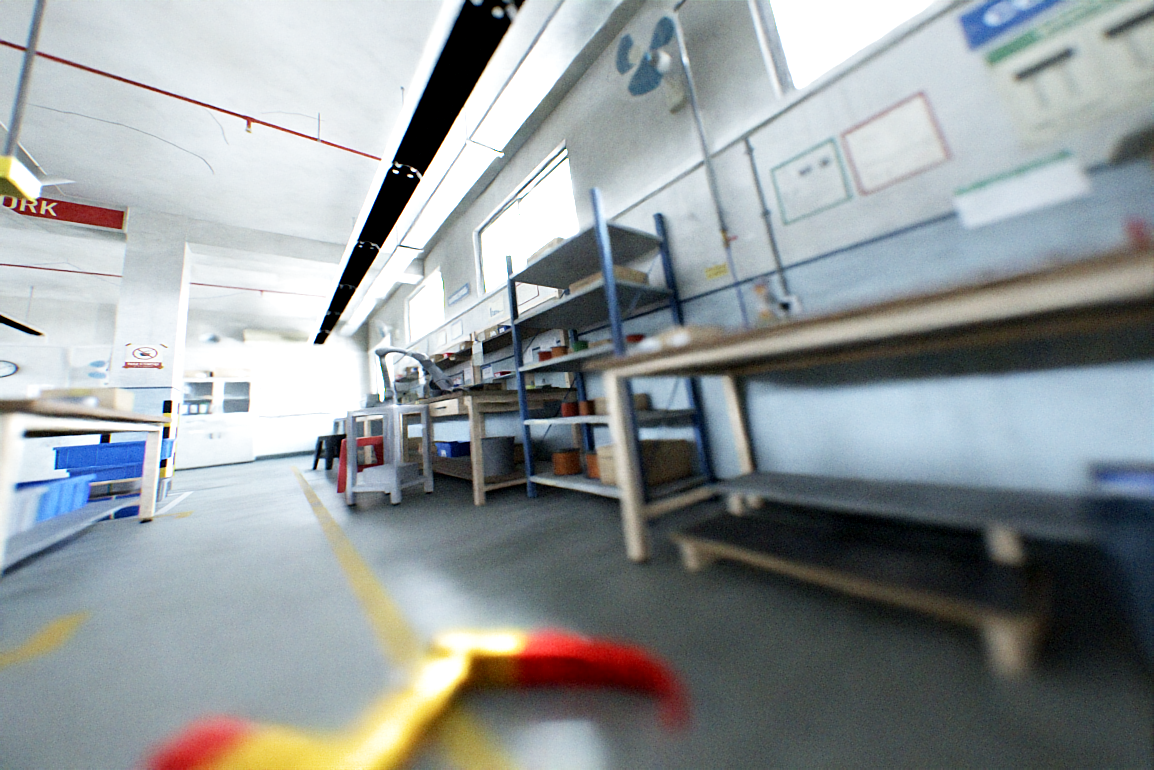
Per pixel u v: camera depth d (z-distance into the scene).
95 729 0.592
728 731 0.500
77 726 0.601
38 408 1.022
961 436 1.080
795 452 1.421
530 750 0.495
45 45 2.055
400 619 0.851
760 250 1.546
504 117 2.327
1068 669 0.559
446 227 4.336
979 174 1.067
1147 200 0.859
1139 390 0.860
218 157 2.976
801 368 1.413
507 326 2.720
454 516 1.717
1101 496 0.619
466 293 3.918
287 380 6.903
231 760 0.451
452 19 1.488
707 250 1.737
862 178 1.279
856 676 0.577
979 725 0.480
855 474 1.274
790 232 1.457
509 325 2.931
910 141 1.184
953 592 0.635
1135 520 0.607
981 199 1.059
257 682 0.674
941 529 1.107
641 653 0.601
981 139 1.066
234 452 5.936
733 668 0.615
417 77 1.658
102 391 1.584
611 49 2.287
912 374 1.167
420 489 2.472
